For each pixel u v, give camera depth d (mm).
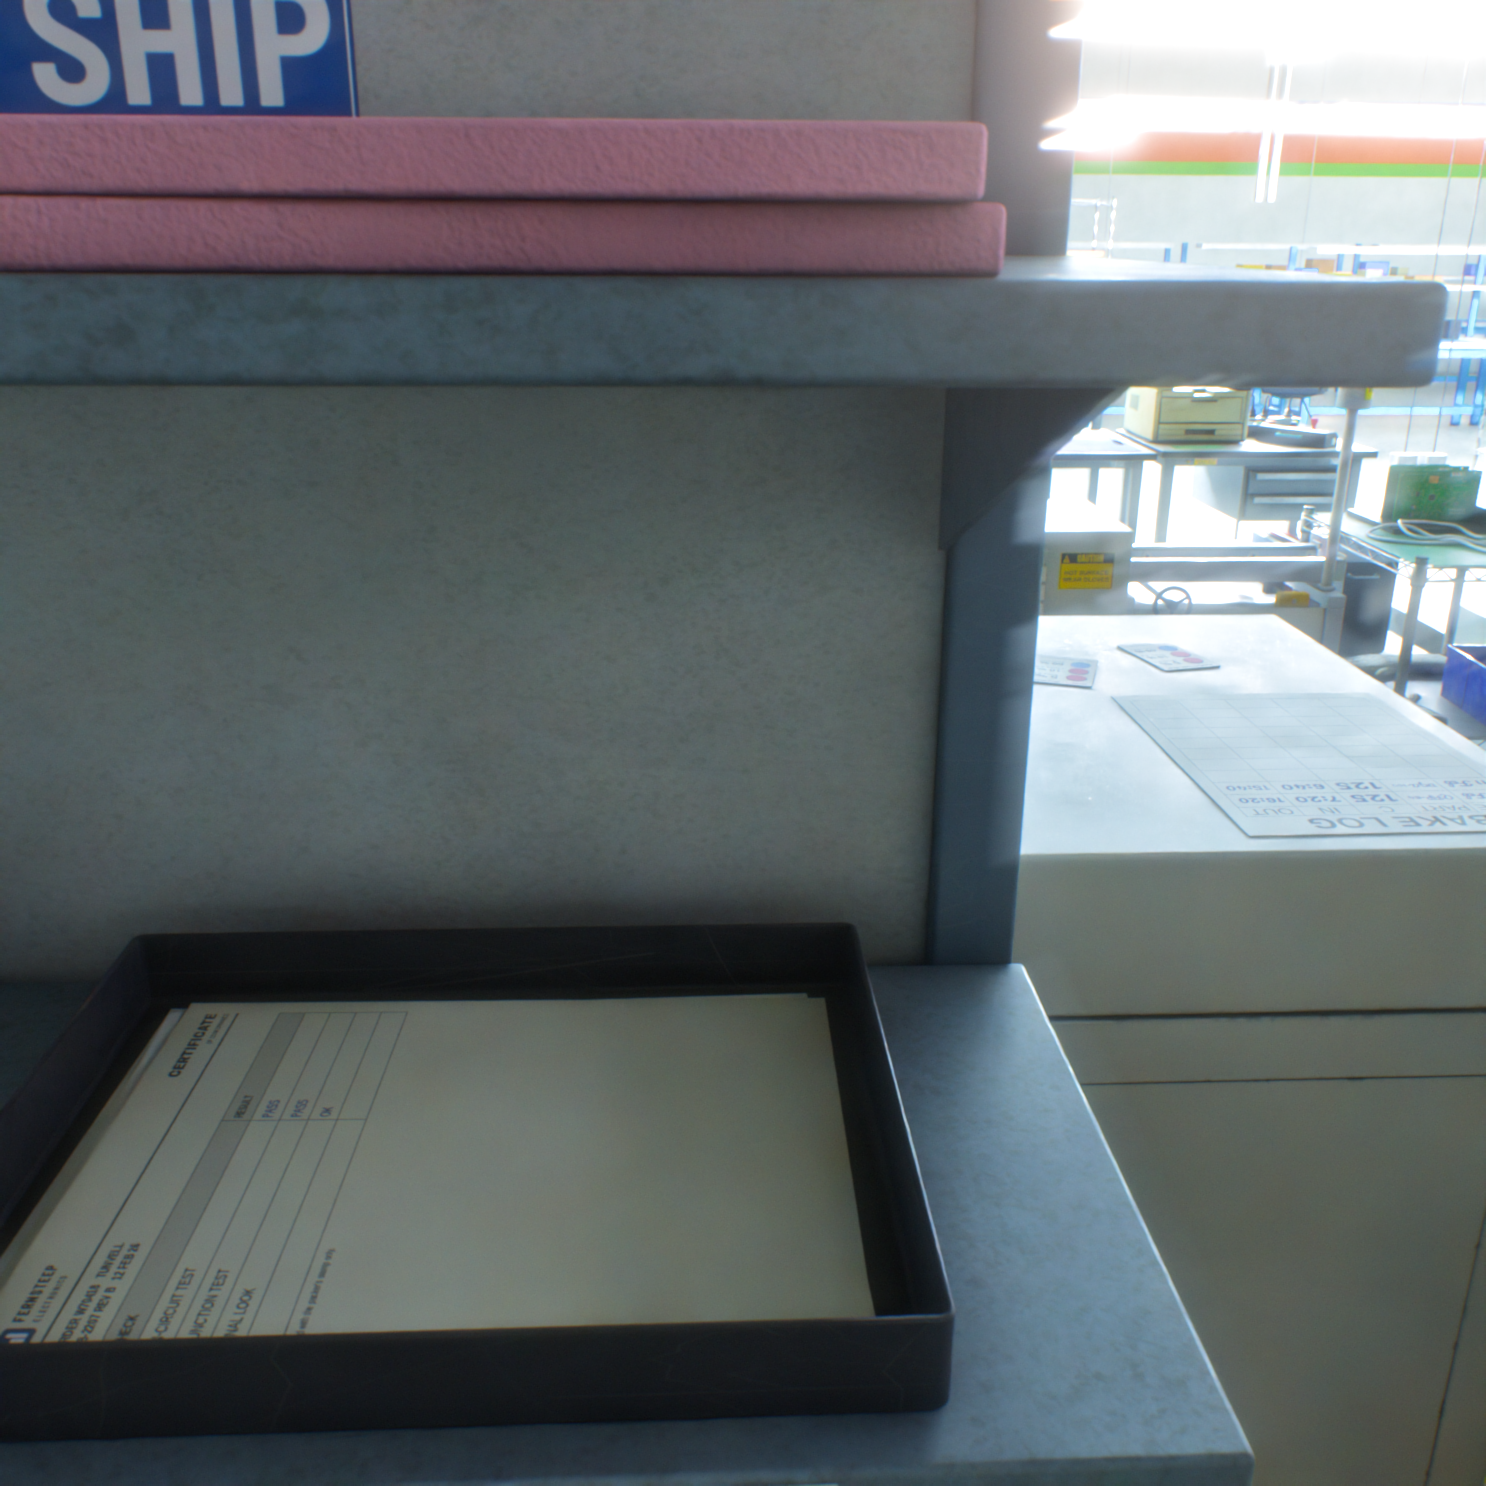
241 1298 454
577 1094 562
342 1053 588
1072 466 5284
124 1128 538
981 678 631
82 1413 405
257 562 610
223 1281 461
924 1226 448
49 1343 398
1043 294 294
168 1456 404
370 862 660
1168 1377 435
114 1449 406
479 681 633
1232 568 3282
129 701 628
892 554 622
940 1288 422
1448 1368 967
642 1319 446
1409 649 3095
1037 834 849
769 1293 457
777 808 661
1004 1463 404
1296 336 299
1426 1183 913
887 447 606
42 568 606
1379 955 854
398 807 651
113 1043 596
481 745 643
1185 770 949
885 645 636
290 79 547
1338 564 3291
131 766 638
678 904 675
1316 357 301
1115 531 2816
